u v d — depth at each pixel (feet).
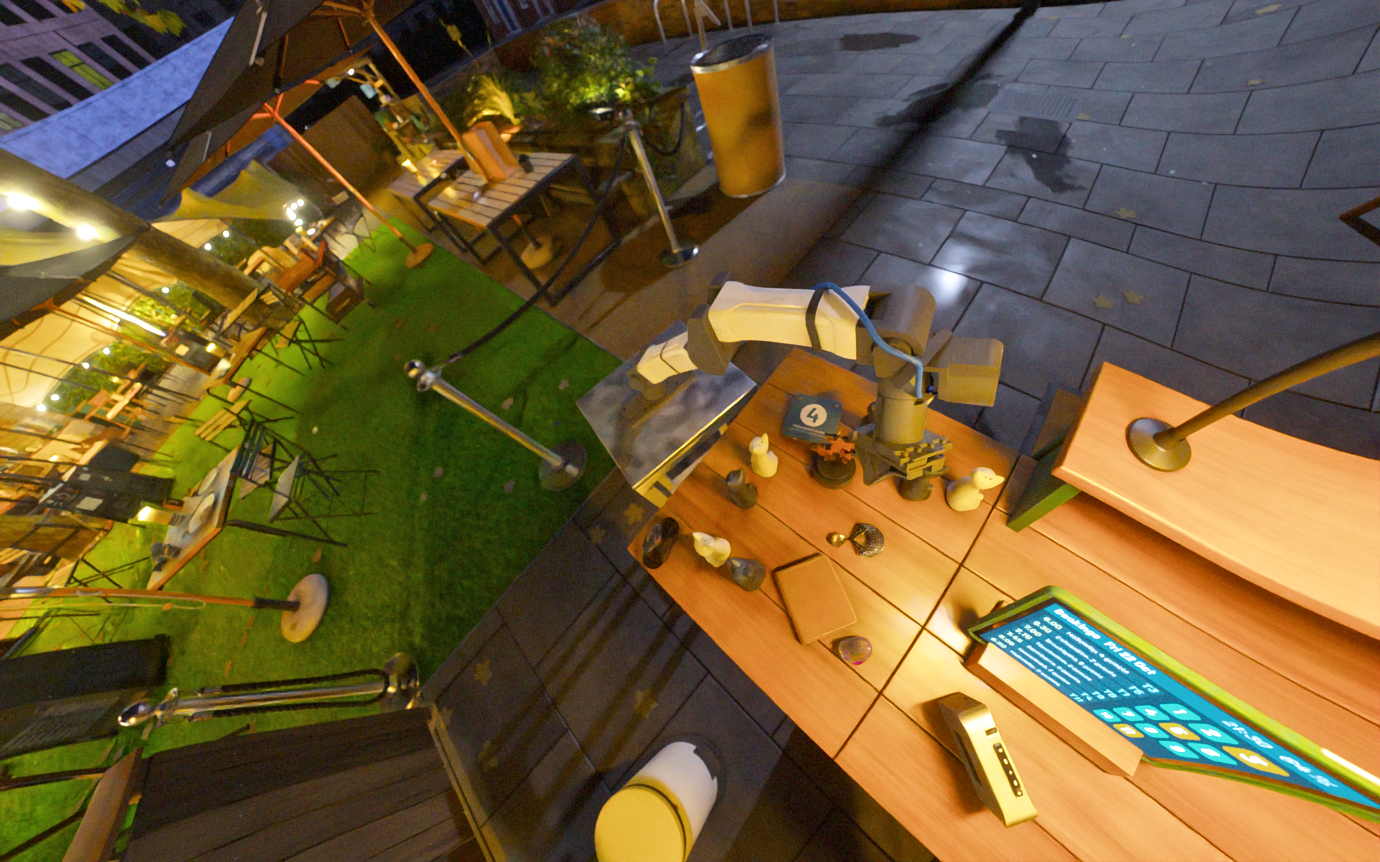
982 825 1.150
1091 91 7.212
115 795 2.288
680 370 2.060
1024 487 1.664
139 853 2.186
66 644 10.175
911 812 1.245
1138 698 0.944
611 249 9.553
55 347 20.402
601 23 23.293
